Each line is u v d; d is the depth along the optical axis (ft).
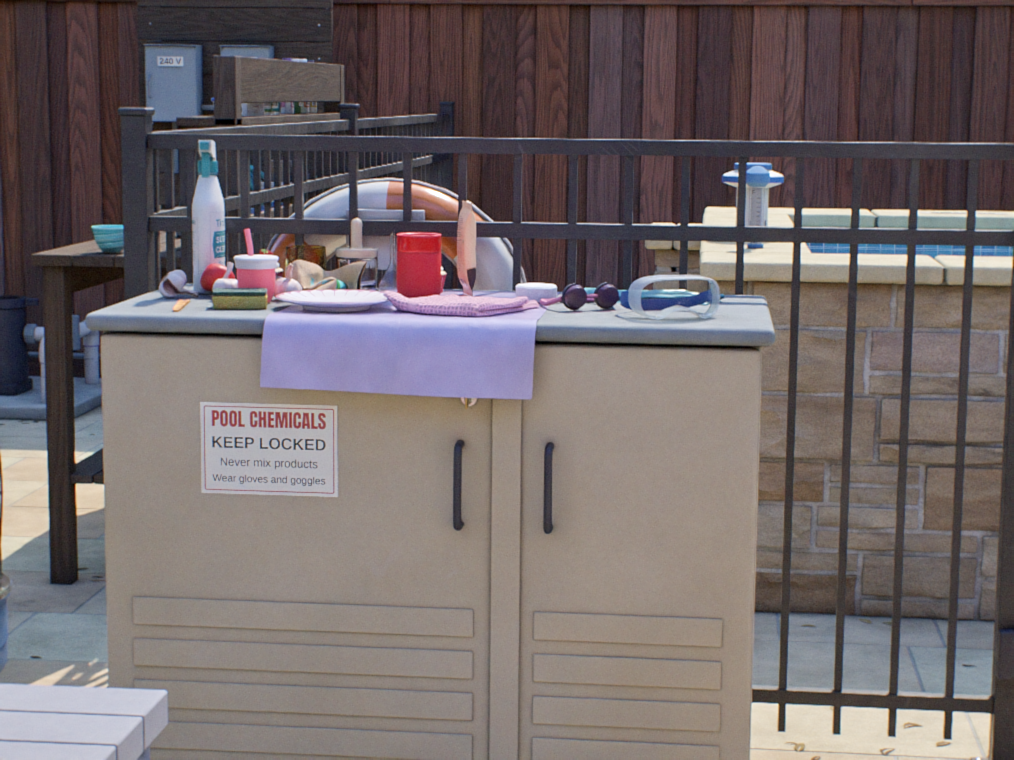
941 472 15.873
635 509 10.587
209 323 10.644
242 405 10.734
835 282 15.680
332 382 10.523
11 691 7.690
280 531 10.823
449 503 10.694
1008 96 26.394
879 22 26.373
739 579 10.585
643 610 10.669
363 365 10.500
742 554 10.562
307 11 26.377
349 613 10.839
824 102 26.604
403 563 10.775
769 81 26.641
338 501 10.761
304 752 10.993
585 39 26.880
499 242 12.543
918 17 26.350
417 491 10.703
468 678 10.824
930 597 16.078
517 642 10.747
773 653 15.042
